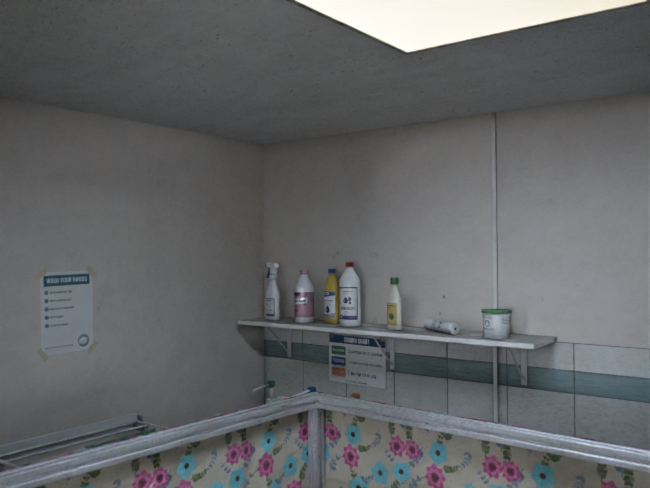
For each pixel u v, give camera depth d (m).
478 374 2.595
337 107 2.466
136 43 1.692
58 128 2.425
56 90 2.176
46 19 1.513
